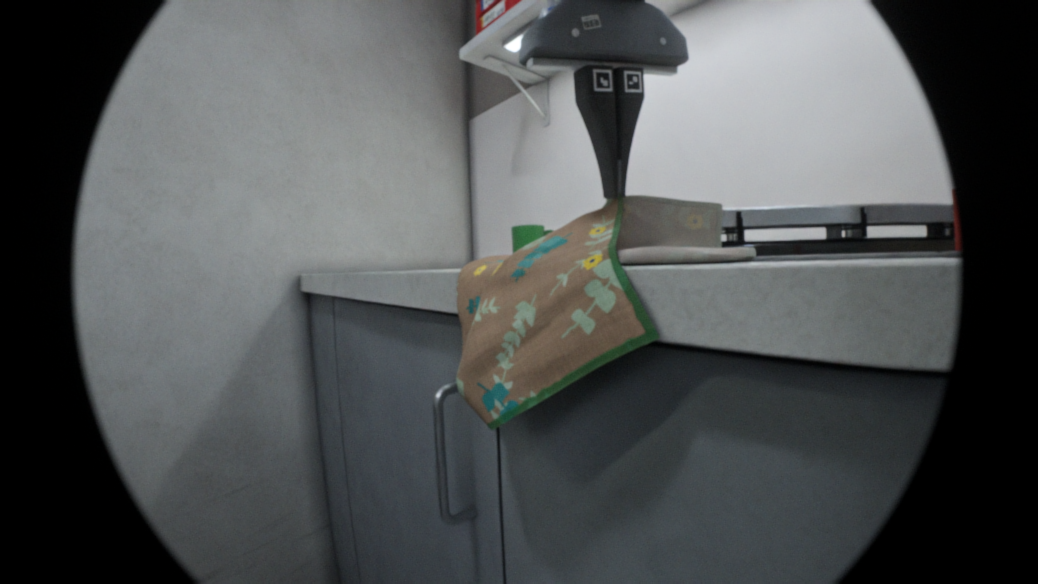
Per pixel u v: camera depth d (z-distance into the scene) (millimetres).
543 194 1153
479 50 956
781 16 643
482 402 250
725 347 164
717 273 166
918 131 495
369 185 1036
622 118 286
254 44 746
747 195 723
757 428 171
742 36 703
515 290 251
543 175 1150
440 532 422
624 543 230
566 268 229
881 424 132
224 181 708
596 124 283
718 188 766
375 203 1054
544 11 331
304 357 859
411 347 453
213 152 687
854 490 138
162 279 610
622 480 231
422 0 1217
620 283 200
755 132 703
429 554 450
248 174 751
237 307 731
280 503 781
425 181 1234
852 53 560
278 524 771
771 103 676
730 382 181
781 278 146
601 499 244
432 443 423
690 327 176
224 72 695
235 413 715
